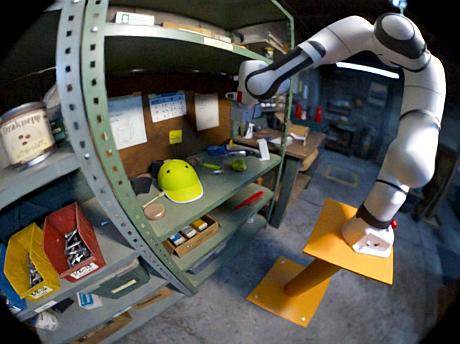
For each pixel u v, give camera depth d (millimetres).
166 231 447
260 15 468
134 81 512
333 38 195
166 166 612
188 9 391
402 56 112
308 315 630
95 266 272
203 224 801
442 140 1414
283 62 284
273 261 1093
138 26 147
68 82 123
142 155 719
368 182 2134
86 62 127
